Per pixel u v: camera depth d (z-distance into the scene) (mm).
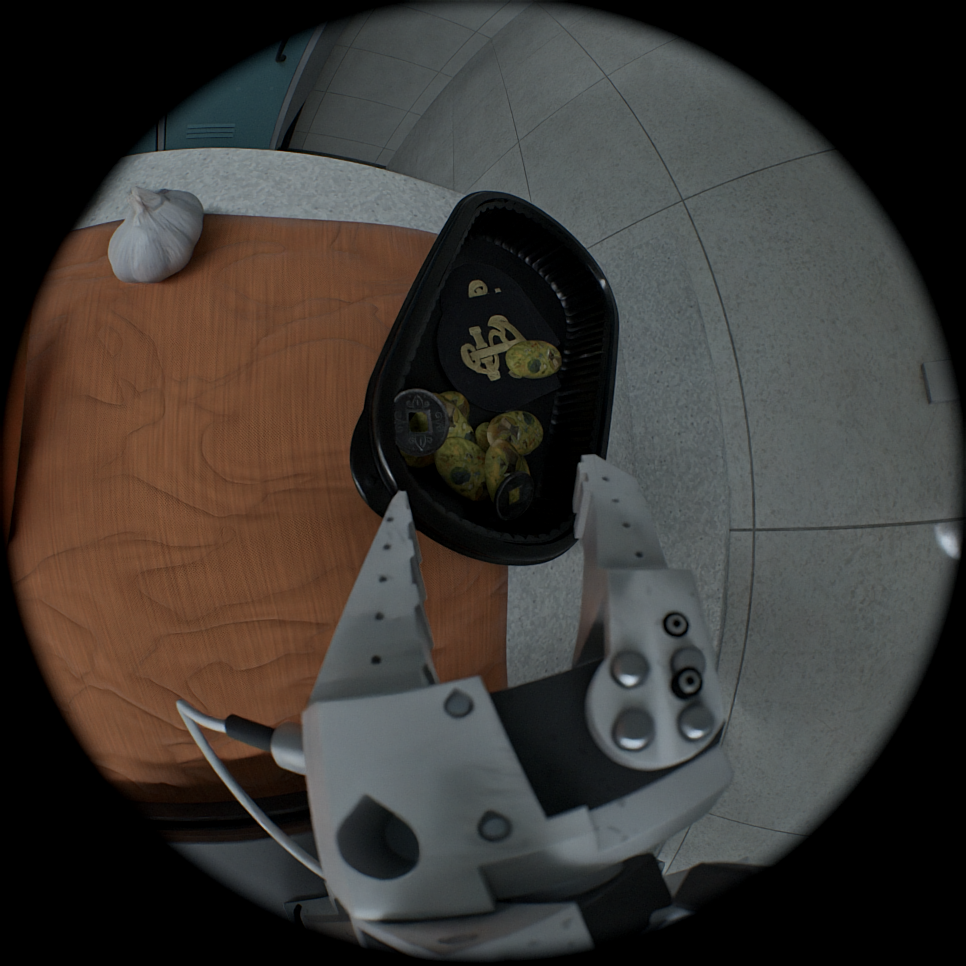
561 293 253
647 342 277
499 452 183
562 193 357
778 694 183
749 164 166
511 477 187
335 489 158
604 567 73
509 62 400
